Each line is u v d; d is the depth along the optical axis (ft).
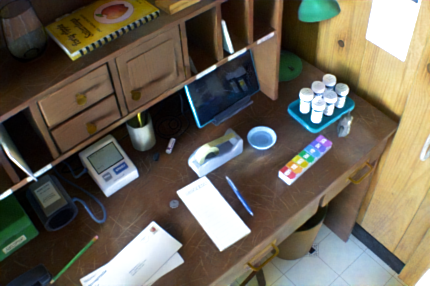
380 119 4.433
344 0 4.234
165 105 4.687
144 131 4.099
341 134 4.234
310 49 5.050
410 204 5.009
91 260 3.571
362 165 4.355
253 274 5.486
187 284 3.414
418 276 5.471
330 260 6.127
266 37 3.953
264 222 3.744
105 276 3.455
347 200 5.689
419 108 4.182
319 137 4.204
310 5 3.893
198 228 3.735
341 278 5.939
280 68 4.848
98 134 3.277
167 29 3.129
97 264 3.546
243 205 3.862
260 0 3.947
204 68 3.680
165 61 3.306
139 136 4.126
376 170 5.218
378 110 4.515
